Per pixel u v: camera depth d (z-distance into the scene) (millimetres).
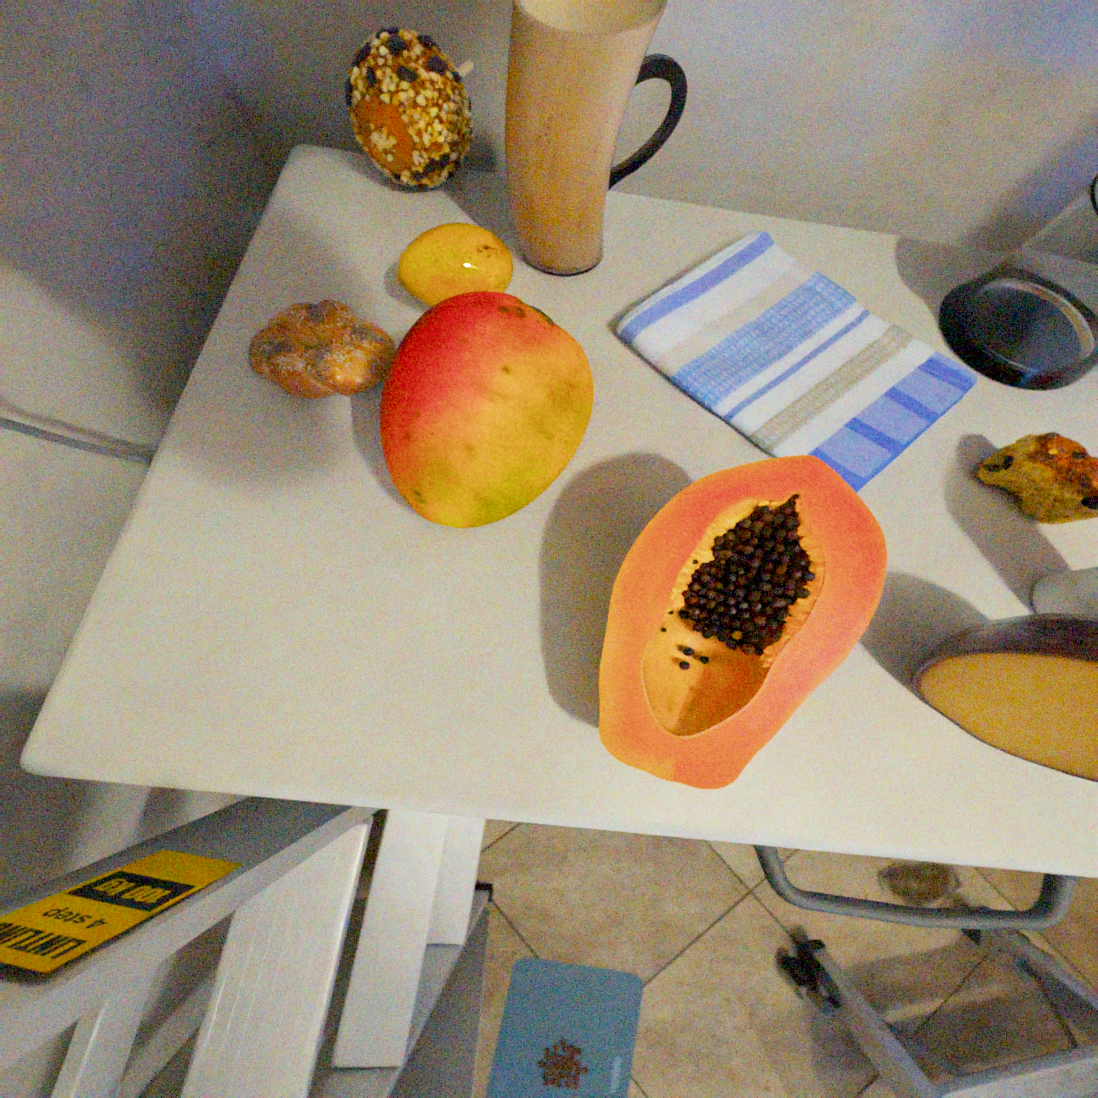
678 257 376
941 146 386
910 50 331
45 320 289
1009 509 332
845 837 263
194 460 297
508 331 202
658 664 249
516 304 215
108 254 320
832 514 216
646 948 960
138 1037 488
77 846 375
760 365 333
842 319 347
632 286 364
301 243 352
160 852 247
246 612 273
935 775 276
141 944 183
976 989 983
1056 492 305
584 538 302
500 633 281
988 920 273
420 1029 576
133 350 351
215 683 261
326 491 298
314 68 380
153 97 333
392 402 214
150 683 259
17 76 255
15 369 277
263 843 269
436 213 370
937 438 344
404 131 317
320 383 301
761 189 434
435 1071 574
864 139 387
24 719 317
